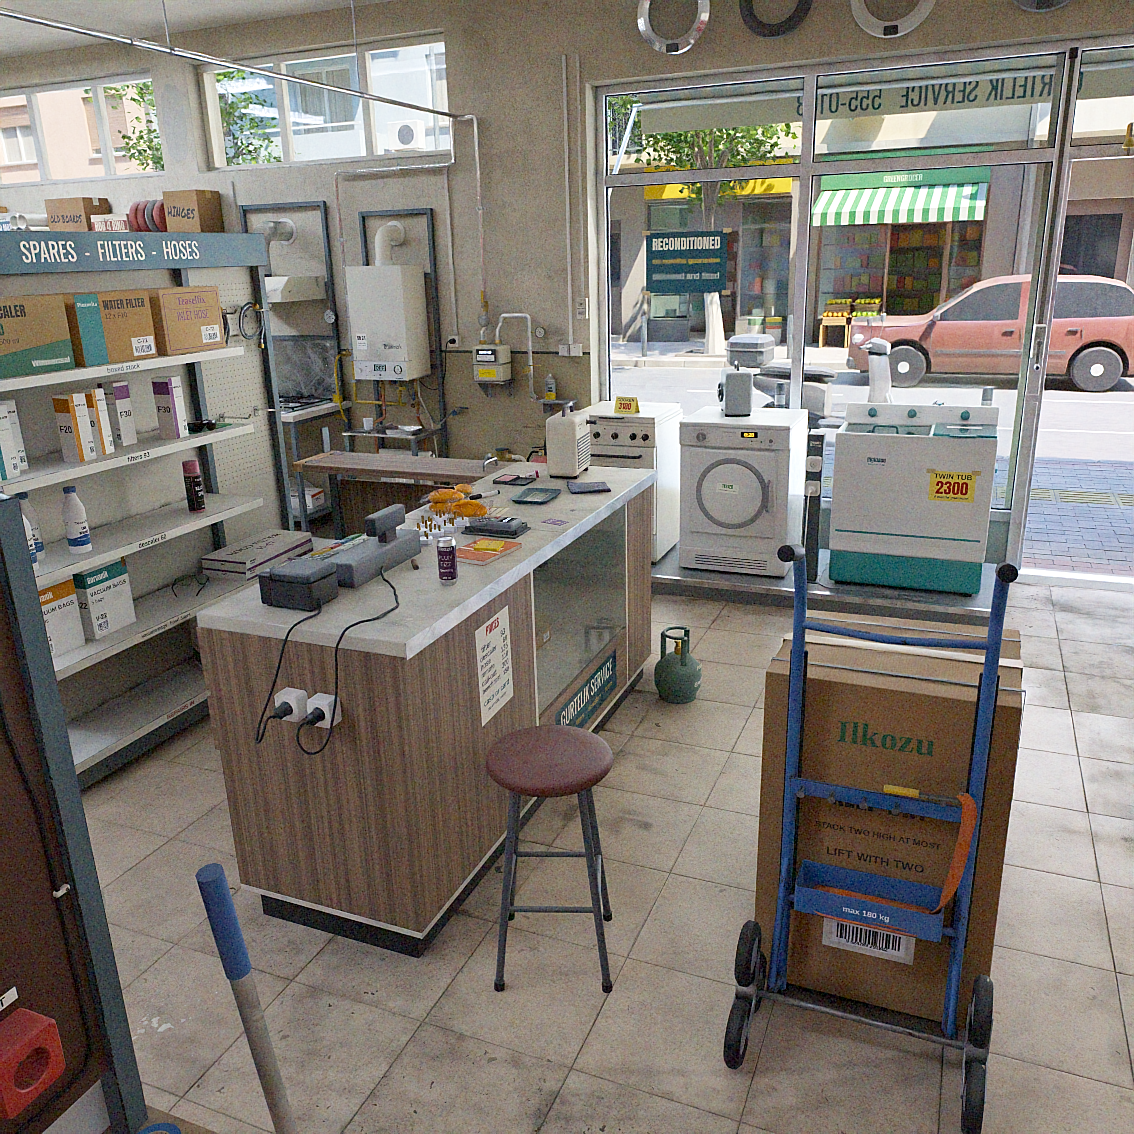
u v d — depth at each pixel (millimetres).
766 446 5039
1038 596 5183
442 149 6097
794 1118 2125
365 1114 2166
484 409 6394
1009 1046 2297
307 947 2699
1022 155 4940
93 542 3559
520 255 5977
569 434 3843
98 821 3342
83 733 3627
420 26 5792
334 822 2581
